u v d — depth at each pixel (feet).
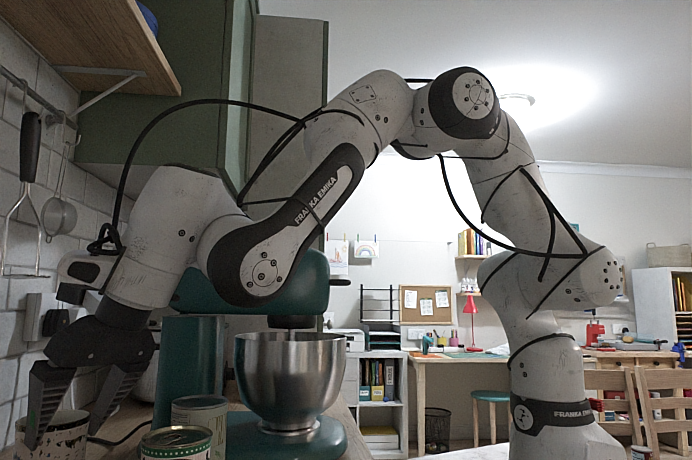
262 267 1.628
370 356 10.883
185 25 3.326
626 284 13.263
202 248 1.789
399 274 12.631
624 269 13.198
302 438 2.317
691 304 12.277
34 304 2.582
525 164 2.297
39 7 2.224
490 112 2.072
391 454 10.593
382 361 11.523
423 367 10.436
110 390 1.893
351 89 2.119
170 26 3.312
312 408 2.331
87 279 1.643
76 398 3.221
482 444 11.729
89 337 1.628
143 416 3.125
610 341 12.171
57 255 2.905
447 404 12.233
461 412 12.243
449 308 12.610
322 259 2.532
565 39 7.146
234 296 1.643
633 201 13.797
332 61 7.906
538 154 12.824
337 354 2.426
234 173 3.707
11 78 2.190
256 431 2.427
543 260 2.237
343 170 1.873
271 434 2.373
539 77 8.379
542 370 2.265
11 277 2.120
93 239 3.419
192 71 3.278
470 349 11.953
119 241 1.674
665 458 10.858
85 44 2.549
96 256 1.710
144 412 3.232
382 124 2.085
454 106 2.015
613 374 6.803
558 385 2.231
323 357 2.344
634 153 12.628
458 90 2.015
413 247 12.795
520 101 9.186
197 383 2.383
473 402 11.097
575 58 7.703
